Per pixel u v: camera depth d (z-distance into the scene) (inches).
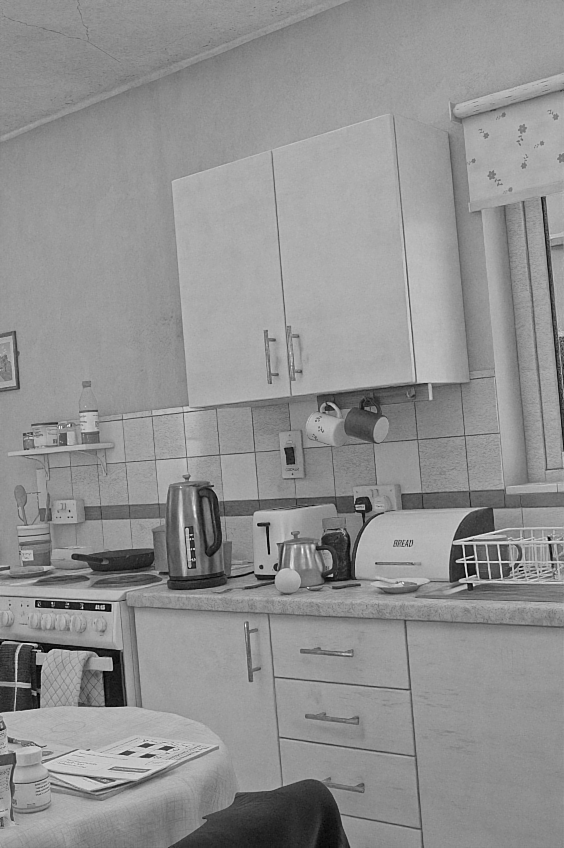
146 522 145.95
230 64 133.91
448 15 113.93
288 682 101.83
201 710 109.34
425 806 92.45
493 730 87.98
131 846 61.73
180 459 141.39
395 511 114.64
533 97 106.67
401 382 105.51
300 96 127.04
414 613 91.51
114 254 148.74
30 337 161.28
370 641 95.59
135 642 115.87
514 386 115.08
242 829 56.55
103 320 150.65
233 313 119.26
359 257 108.16
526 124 107.83
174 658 111.58
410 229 106.50
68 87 145.03
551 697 84.57
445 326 110.40
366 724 96.18
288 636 101.64
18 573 138.98
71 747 75.33
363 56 121.10
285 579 102.38
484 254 112.27
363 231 107.74
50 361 158.44
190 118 138.62
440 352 109.20
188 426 140.23
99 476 151.78
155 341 144.12
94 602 116.54
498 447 111.63
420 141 109.40
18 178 161.92
